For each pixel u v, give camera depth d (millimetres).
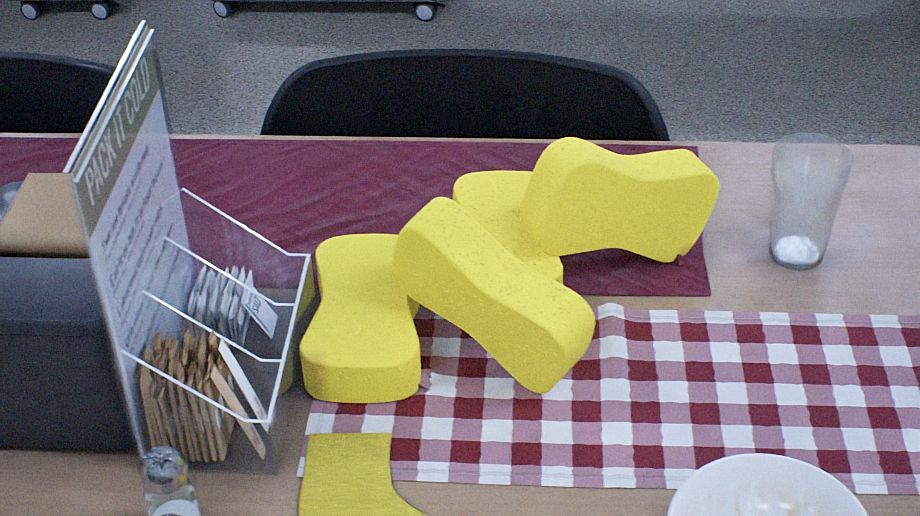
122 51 3127
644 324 1218
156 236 1108
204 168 1434
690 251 1301
